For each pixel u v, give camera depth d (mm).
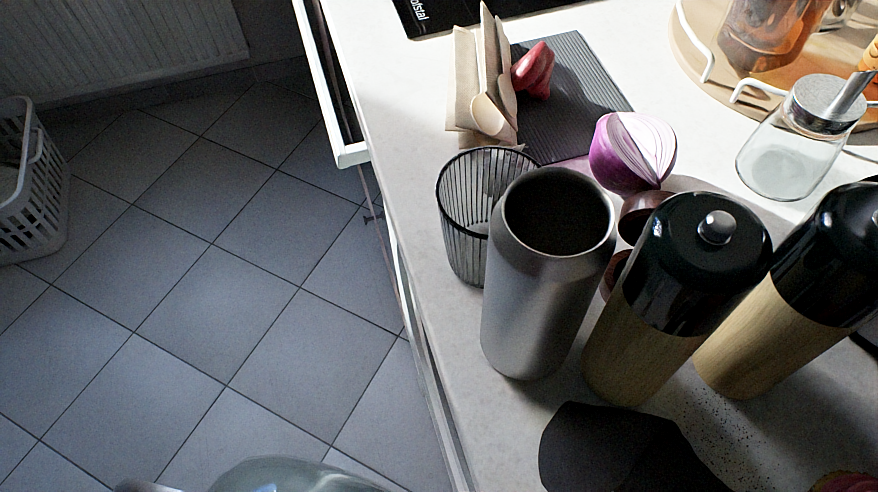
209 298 1472
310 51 899
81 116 1814
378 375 1350
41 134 1465
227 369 1367
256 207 1627
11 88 1561
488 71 508
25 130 1463
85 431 1294
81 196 1663
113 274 1517
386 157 526
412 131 543
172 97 1856
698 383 405
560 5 640
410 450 1256
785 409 394
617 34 614
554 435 383
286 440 1273
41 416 1315
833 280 270
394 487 1215
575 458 375
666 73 579
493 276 312
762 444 382
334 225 1587
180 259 1538
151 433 1288
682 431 388
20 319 1451
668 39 607
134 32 1535
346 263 1519
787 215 482
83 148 1765
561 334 336
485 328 376
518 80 526
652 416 380
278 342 1401
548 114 548
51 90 1605
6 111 1555
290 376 1354
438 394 982
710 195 273
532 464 378
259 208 1625
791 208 485
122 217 1618
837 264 263
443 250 470
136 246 1564
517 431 390
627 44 604
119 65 1604
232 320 1436
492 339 371
